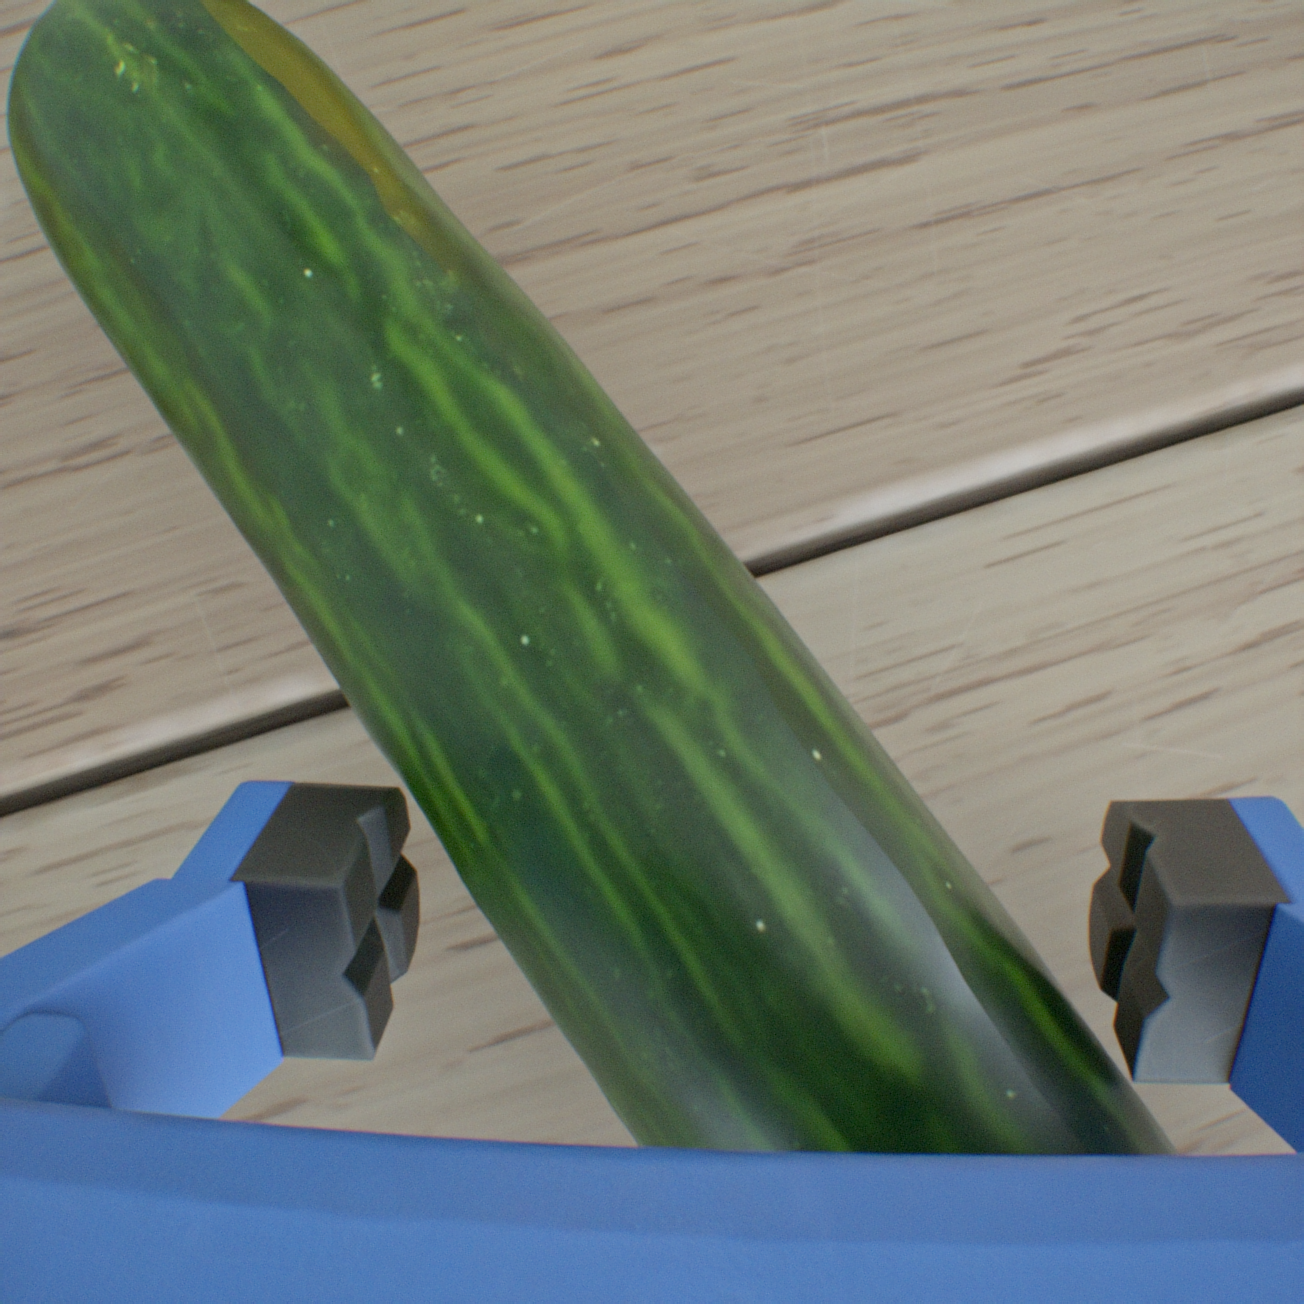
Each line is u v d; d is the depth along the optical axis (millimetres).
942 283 139
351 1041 96
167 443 136
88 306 114
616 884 89
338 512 98
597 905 90
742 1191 53
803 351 137
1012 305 139
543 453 96
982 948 89
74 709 129
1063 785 126
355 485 98
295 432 100
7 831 126
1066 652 129
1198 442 136
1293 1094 85
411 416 96
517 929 97
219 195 101
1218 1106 119
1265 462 134
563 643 91
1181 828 93
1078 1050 90
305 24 148
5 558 133
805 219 141
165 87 103
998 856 125
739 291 139
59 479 135
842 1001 84
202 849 94
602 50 147
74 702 129
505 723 93
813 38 147
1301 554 132
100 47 105
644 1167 55
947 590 131
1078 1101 85
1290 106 145
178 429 110
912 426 135
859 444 135
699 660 91
